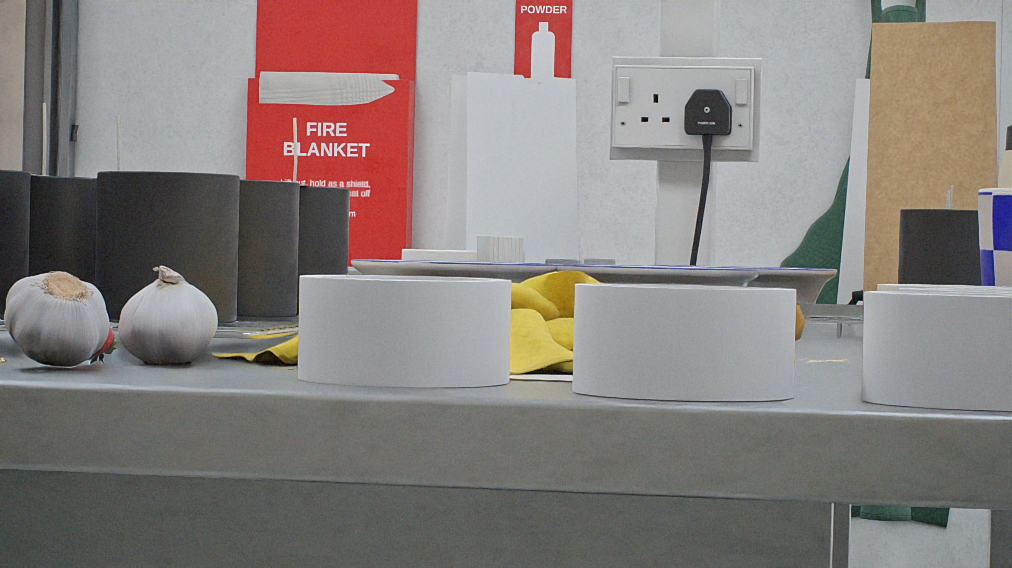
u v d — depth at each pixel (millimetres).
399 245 4148
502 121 2514
